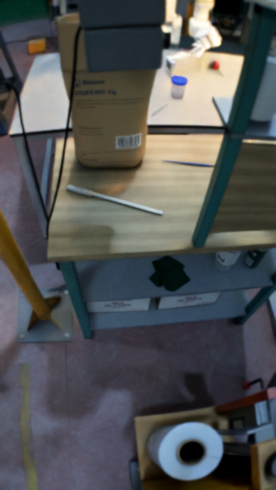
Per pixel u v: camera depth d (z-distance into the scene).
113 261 1.276
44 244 1.892
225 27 3.058
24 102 1.343
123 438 1.347
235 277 1.253
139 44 0.474
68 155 1.072
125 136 0.922
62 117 1.275
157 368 1.538
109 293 1.205
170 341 1.613
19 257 1.131
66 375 1.503
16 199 2.066
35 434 1.330
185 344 1.606
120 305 1.447
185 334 1.634
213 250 0.910
